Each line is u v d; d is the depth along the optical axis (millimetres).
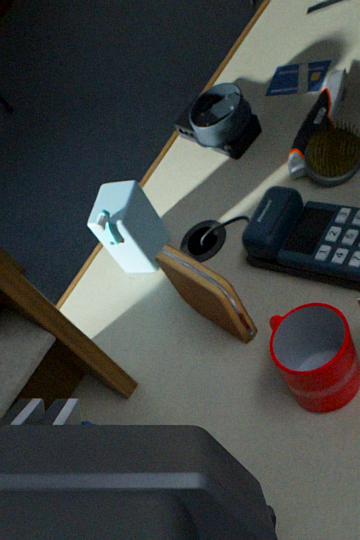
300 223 664
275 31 841
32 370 599
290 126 767
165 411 705
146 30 2279
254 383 662
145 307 776
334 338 598
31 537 86
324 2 808
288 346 595
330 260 630
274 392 647
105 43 2378
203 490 100
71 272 2004
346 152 684
